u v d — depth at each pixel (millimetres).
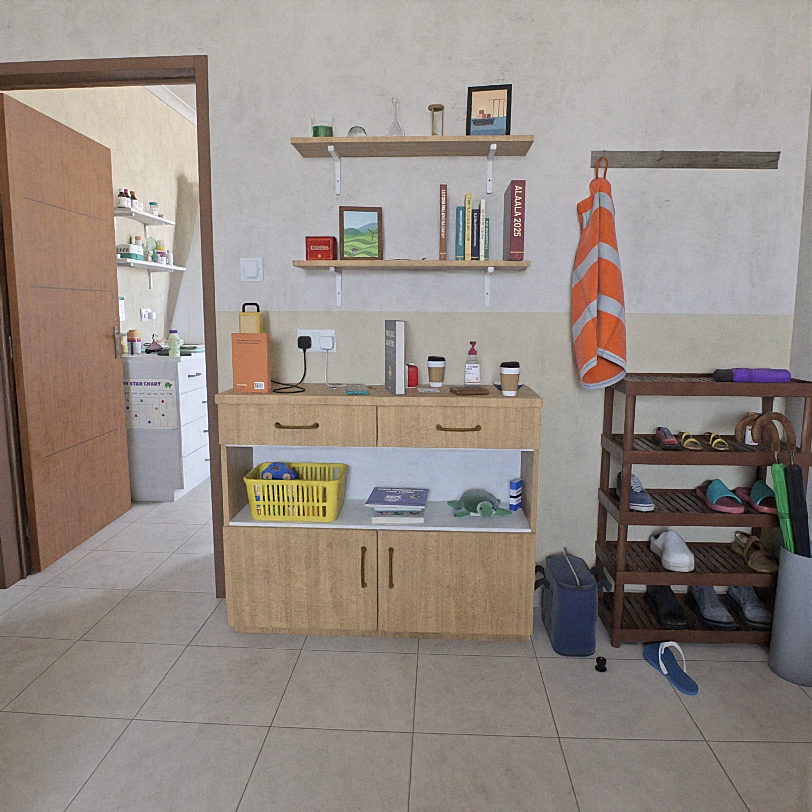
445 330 2281
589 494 2341
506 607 2073
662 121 2137
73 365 2936
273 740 1647
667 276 2212
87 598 2454
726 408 2268
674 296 2221
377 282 2268
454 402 1962
